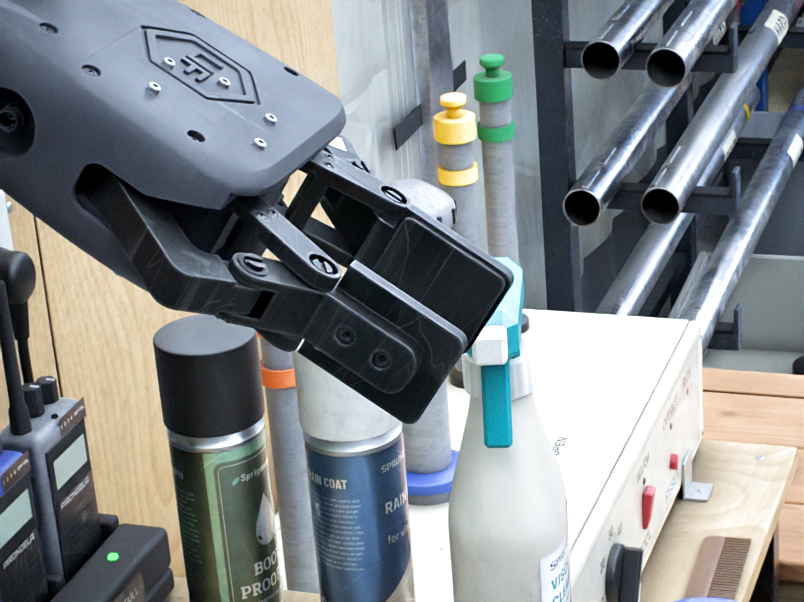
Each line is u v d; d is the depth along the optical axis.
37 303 1.450
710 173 3.239
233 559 1.146
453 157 1.746
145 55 0.614
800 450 2.230
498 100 1.832
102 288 1.540
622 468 1.668
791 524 2.088
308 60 1.889
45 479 1.155
